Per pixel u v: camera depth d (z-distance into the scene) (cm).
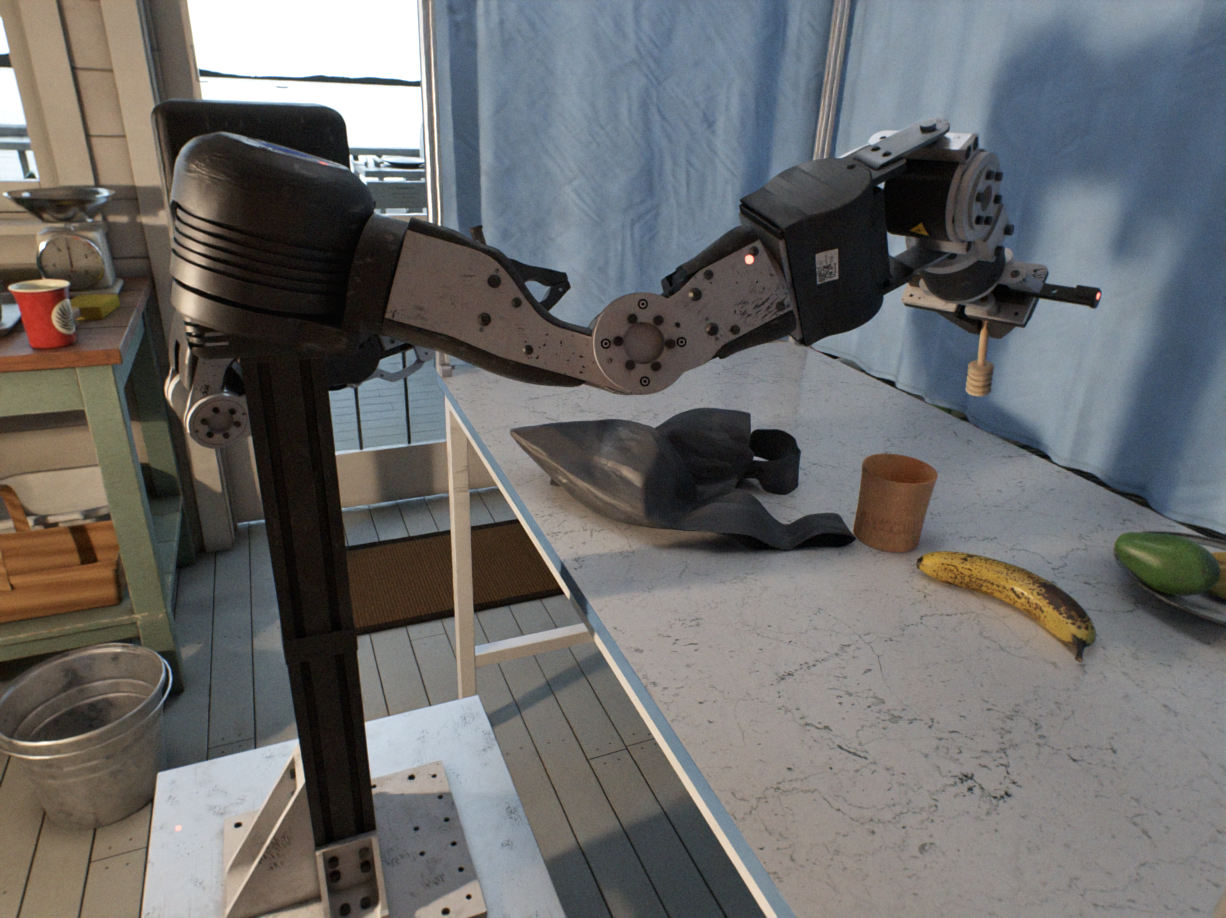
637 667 69.2
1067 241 109.1
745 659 70.8
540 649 167.2
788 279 47.7
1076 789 58.7
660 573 83.0
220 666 187.3
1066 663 72.2
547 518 92.6
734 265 45.9
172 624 174.5
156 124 50.6
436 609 210.3
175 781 97.5
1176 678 70.9
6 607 161.9
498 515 259.4
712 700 65.8
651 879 141.2
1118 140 101.6
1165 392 99.8
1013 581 78.8
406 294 44.4
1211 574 75.7
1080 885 51.4
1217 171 90.7
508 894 85.7
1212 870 52.9
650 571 83.2
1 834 143.8
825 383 141.8
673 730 62.6
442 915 82.1
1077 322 110.0
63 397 147.4
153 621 169.8
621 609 76.9
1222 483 95.2
